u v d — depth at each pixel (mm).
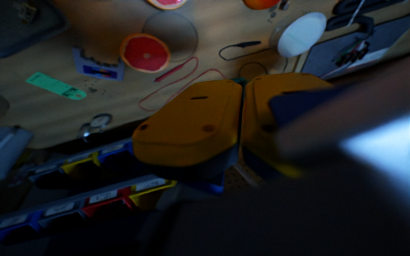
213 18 334
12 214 402
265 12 348
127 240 439
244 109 92
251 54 447
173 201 63
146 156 63
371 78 608
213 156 63
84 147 669
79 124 553
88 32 304
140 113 577
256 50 438
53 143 623
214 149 61
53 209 394
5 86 364
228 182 473
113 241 446
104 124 491
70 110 482
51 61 338
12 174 781
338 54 508
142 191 365
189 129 69
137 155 66
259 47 431
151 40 308
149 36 300
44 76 364
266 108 75
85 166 568
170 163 60
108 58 361
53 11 262
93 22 292
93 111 509
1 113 392
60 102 444
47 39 299
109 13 285
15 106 421
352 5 365
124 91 462
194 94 121
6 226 390
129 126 639
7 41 285
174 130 70
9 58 314
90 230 485
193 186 73
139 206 374
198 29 348
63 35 299
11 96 391
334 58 522
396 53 607
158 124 79
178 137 64
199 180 69
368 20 410
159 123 80
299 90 91
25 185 700
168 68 424
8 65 325
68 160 505
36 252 492
